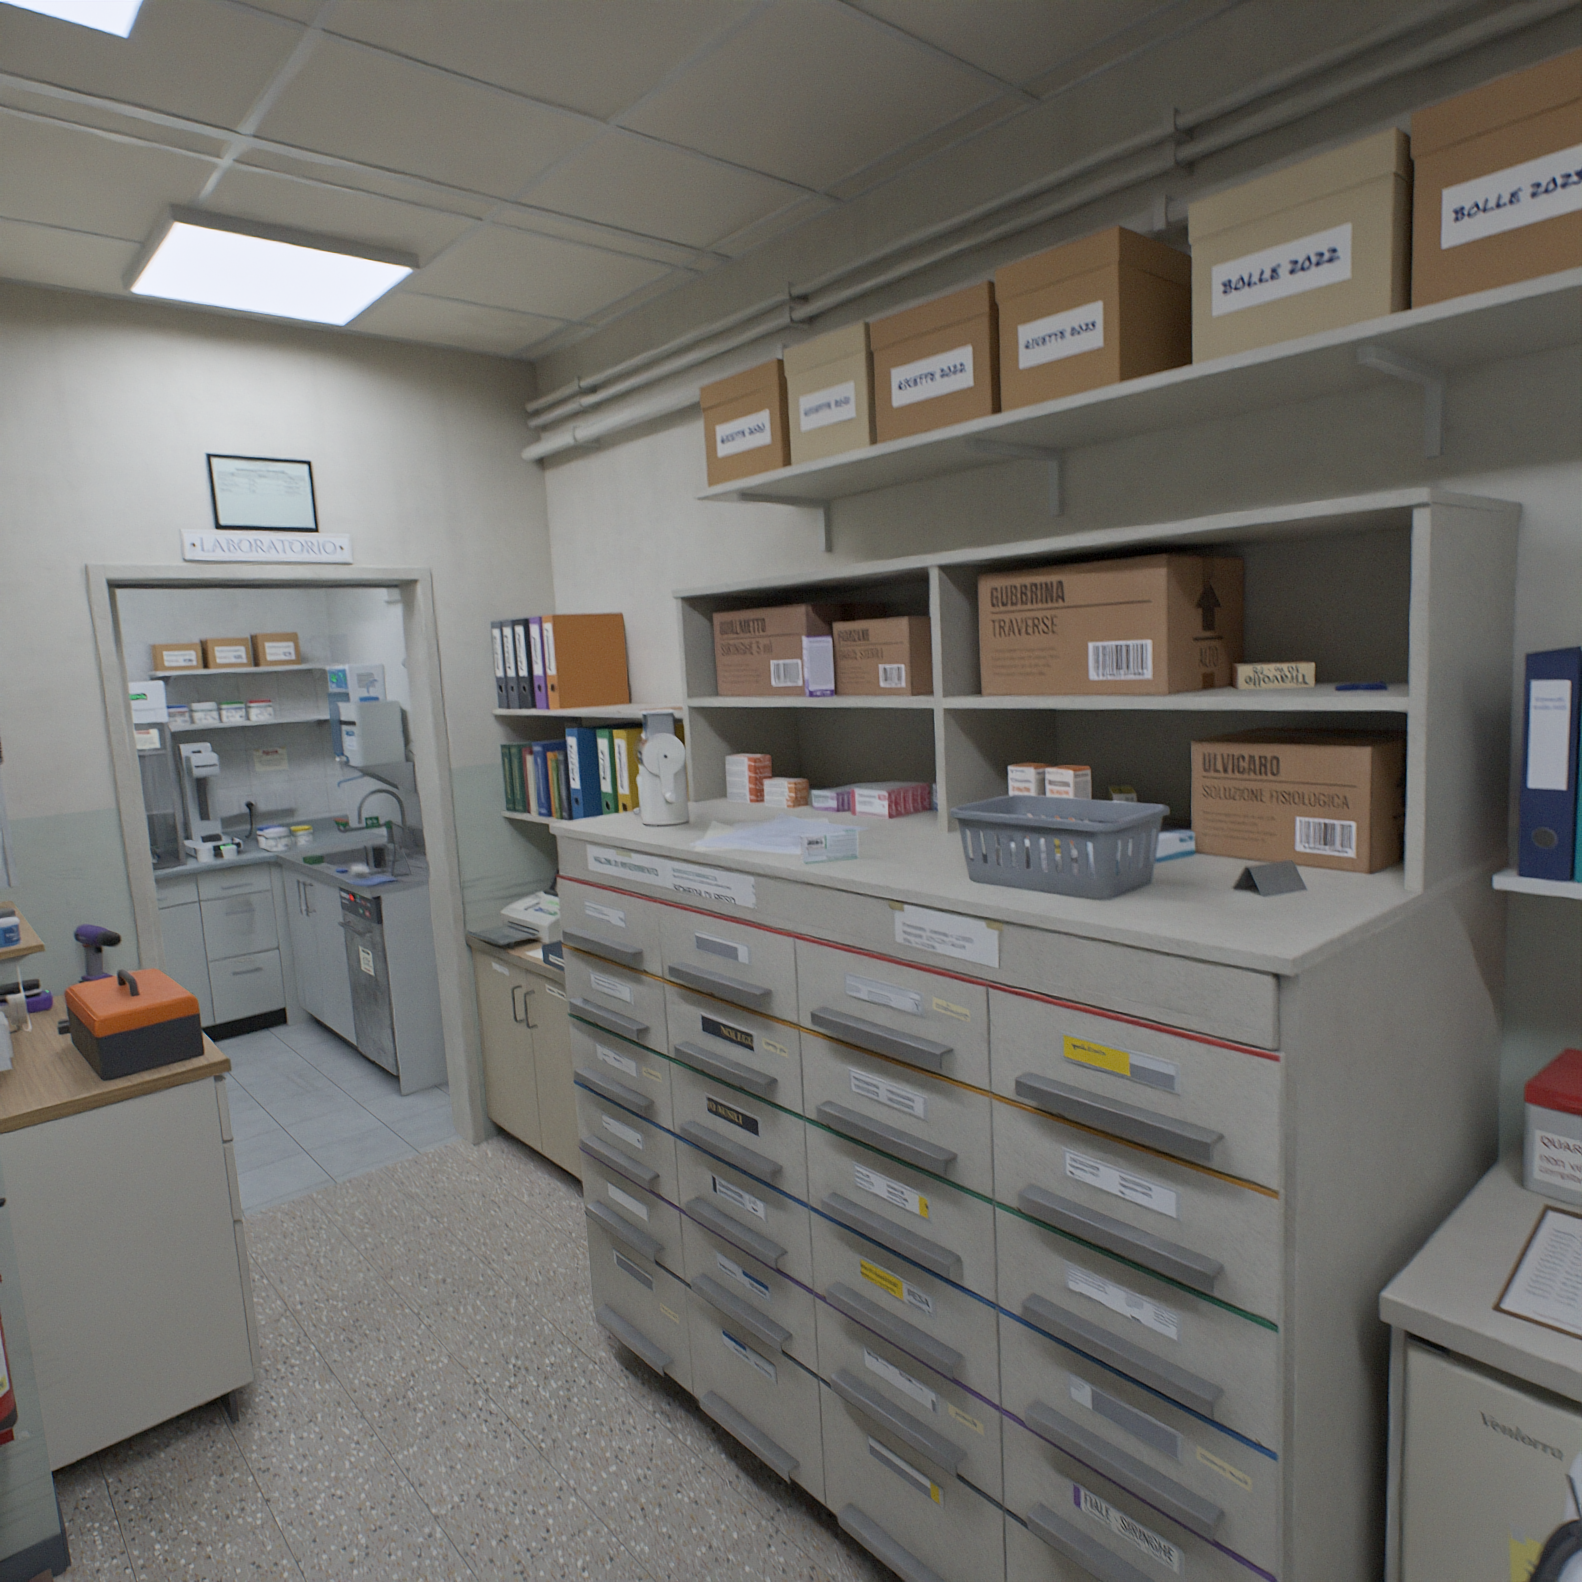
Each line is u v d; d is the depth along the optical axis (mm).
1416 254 1468
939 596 2119
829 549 2899
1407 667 1848
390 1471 2377
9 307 2922
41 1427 2119
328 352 3474
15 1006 2448
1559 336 1574
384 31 1875
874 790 2423
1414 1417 1394
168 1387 2451
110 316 3076
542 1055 3594
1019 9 1911
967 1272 1709
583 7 1837
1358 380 1793
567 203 2617
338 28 1859
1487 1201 1594
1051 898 1591
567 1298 2988
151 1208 2405
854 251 2701
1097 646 1921
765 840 2193
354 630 5392
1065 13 1931
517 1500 2275
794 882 1918
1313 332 1578
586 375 3705
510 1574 2091
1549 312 1444
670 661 3541
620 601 3723
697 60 2013
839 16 1903
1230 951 1299
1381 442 1845
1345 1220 1403
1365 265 1515
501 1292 3034
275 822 5929
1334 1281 1391
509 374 3890
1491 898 1729
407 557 3686
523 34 1906
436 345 3691
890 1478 1922
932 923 1673
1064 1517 1620
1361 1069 1406
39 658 3015
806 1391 2083
